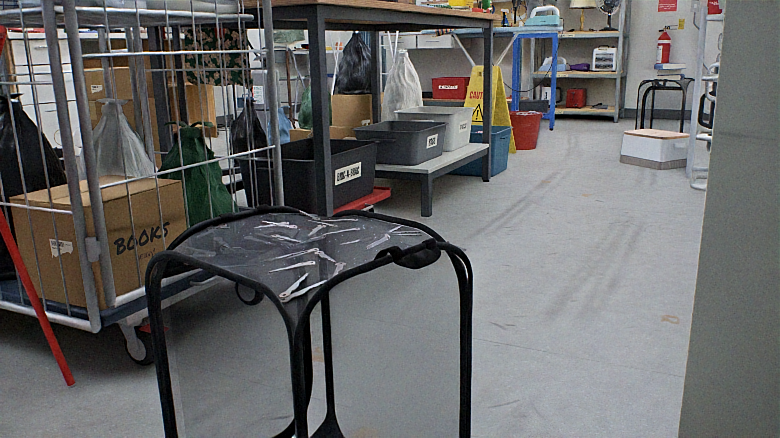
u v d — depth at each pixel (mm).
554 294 1969
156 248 1583
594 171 3856
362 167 2657
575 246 2432
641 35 6345
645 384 1434
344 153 2504
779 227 830
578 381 1456
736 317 882
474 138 3708
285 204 2432
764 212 834
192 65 3302
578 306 1874
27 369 1565
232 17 1728
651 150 3885
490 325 1761
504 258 2314
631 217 2819
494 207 3048
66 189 1562
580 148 4721
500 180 3656
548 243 2476
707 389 924
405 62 3931
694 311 905
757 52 793
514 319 1796
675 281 2050
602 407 1348
